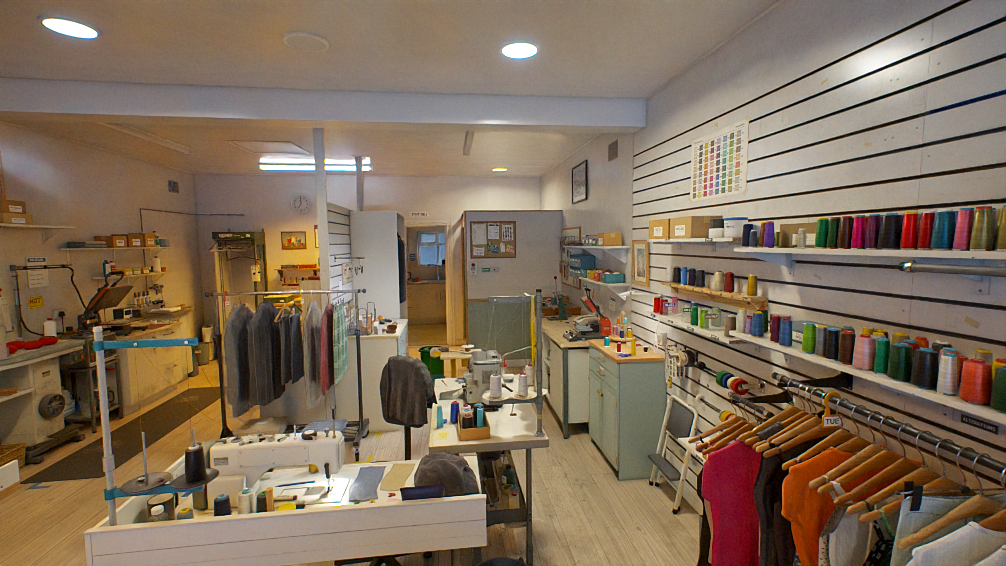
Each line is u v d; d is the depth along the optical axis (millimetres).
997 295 1346
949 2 1460
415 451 3887
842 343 1593
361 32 2423
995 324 1353
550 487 3296
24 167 4350
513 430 2367
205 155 5718
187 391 5571
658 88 3364
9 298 4173
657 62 2876
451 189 7618
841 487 1372
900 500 1234
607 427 3536
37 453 3844
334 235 4339
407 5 2154
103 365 1415
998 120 1337
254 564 1481
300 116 3312
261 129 4439
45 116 3225
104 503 3202
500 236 6281
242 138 4814
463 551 2632
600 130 3722
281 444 1772
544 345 4965
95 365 4470
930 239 1330
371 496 1804
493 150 5543
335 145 5179
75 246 4751
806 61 2017
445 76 3066
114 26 2362
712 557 1981
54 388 4045
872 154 1716
